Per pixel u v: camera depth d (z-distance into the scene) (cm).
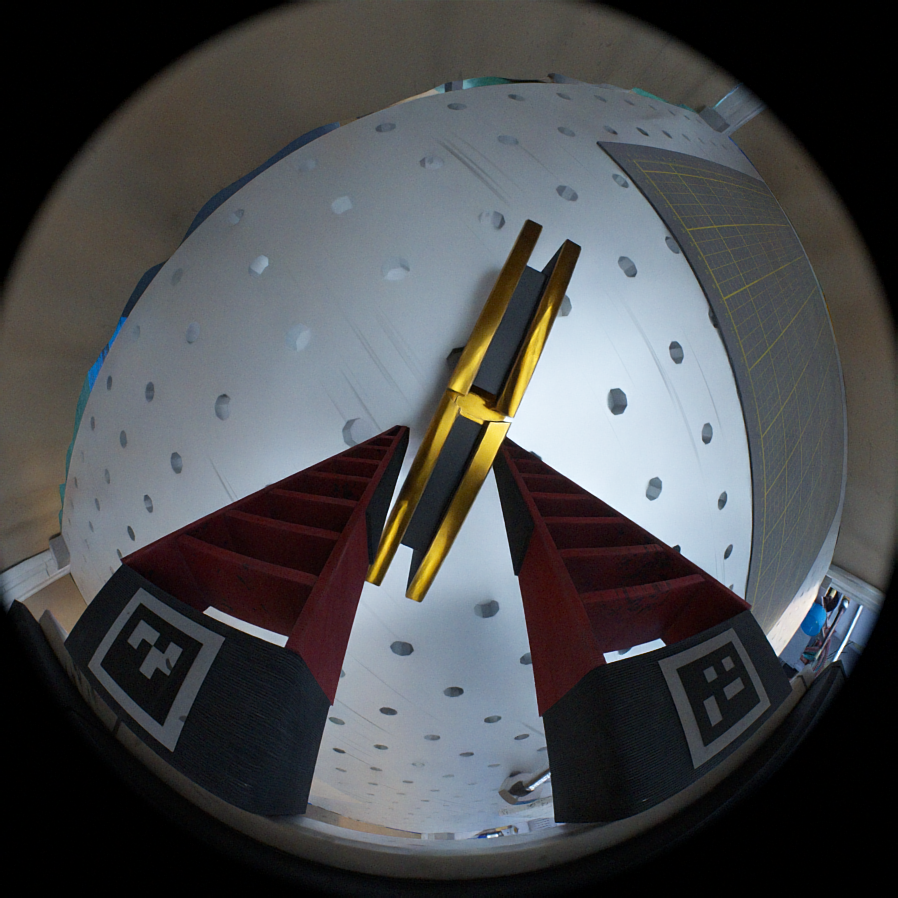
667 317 11.7
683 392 12.1
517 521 6.5
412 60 5.9
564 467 12.4
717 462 12.6
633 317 11.7
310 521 5.8
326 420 12.0
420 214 11.1
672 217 10.6
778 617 15.5
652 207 10.8
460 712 14.2
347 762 15.5
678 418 12.3
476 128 10.2
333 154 10.3
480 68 8.1
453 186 10.9
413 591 8.7
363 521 5.4
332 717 14.9
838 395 12.1
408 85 8.4
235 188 19.5
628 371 12.0
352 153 10.4
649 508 12.7
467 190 10.9
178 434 11.9
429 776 15.8
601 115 9.6
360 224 11.1
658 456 12.5
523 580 5.7
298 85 5.3
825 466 13.1
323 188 10.7
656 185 10.3
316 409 12.0
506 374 8.4
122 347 11.1
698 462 12.6
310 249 11.1
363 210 11.0
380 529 6.7
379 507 6.4
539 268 11.4
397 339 11.7
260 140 8.1
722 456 12.6
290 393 11.9
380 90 8.0
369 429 13.3
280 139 9.1
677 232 10.8
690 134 8.9
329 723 14.4
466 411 9.2
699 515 12.9
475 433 8.6
